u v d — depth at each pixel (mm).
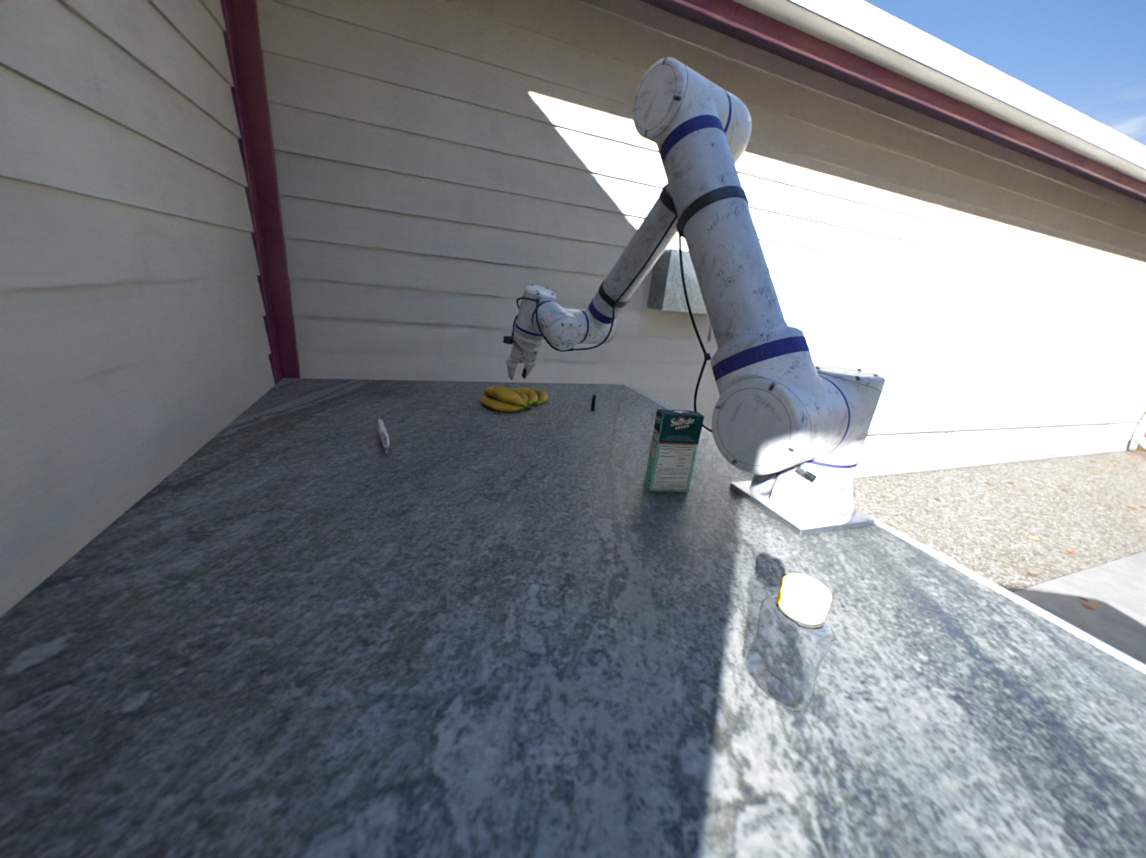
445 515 731
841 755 404
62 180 695
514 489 847
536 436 1150
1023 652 560
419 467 898
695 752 393
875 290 2918
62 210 703
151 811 312
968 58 1975
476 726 395
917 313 3155
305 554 599
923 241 2912
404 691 420
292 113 1559
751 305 690
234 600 507
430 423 1162
